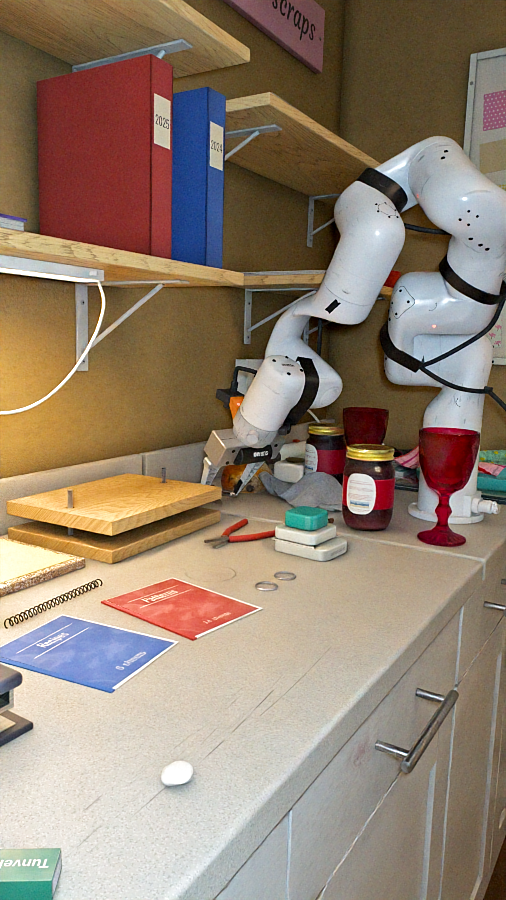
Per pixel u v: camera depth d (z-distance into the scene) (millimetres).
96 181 937
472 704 1130
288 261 1675
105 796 432
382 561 916
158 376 1298
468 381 1098
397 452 1667
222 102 1003
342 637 675
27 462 1053
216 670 600
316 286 1402
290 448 1552
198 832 403
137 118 889
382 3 1736
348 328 1887
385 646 658
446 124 1690
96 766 461
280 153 1344
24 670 590
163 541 964
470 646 1032
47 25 913
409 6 1703
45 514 919
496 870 1596
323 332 1882
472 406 1108
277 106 1090
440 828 986
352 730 559
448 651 916
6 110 956
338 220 984
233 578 833
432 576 862
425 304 1026
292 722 521
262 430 1088
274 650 642
